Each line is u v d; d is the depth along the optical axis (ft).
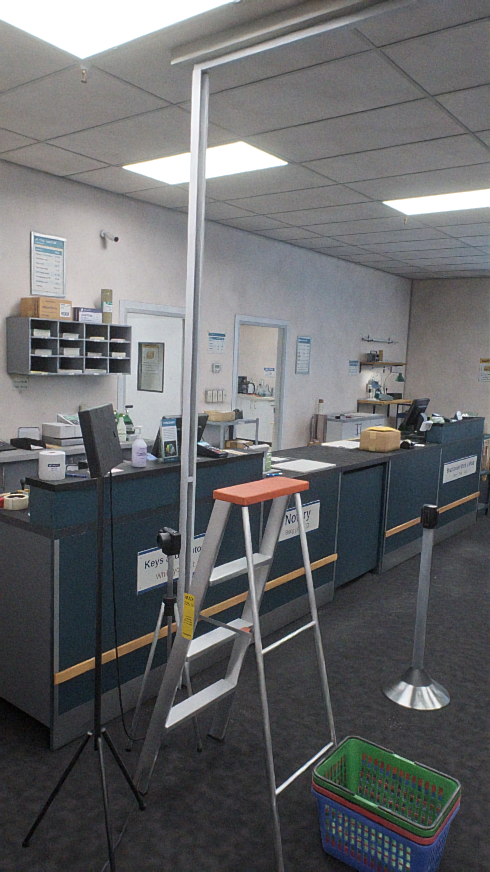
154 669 10.164
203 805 7.842
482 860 7.165
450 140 12.747
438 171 14.845
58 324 16.087
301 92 10.748
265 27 8.401
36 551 8.617
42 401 17.107
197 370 9.962
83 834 7.290
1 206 15.576
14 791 7.942
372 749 7.636
